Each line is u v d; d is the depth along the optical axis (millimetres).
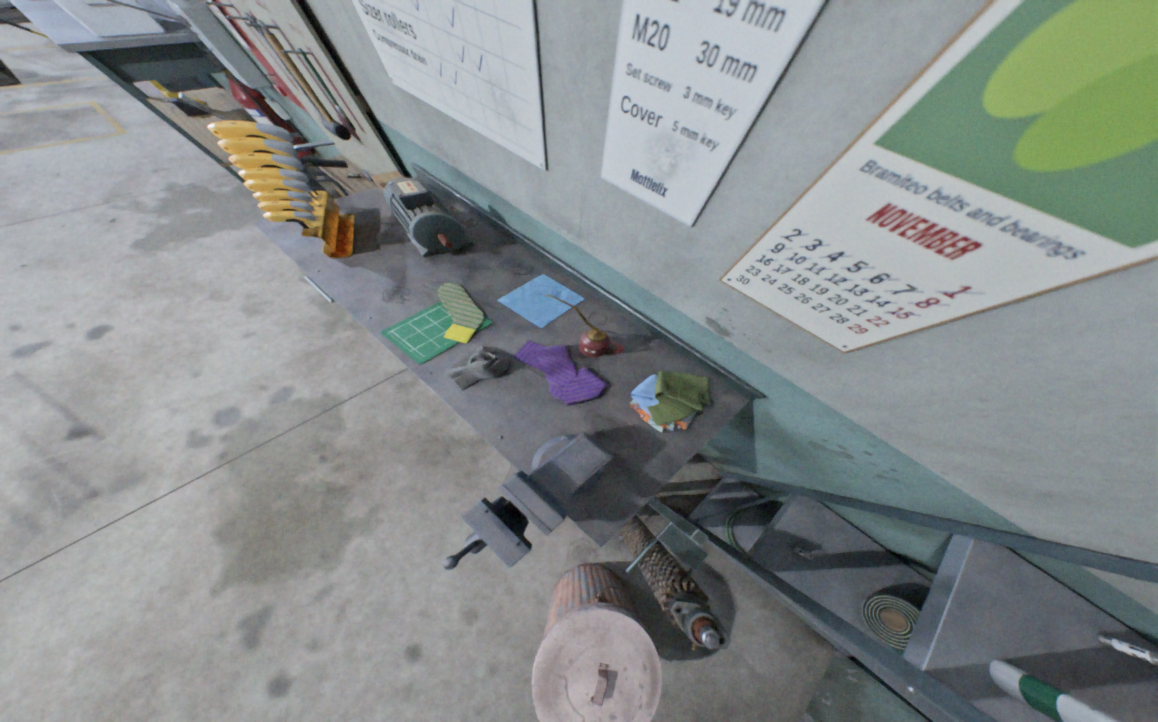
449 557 362
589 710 736
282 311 1642
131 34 1312
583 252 700
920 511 617
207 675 962
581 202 563
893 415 466
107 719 899
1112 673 445
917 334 348
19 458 1197
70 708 903
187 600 1043
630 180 441
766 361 568
